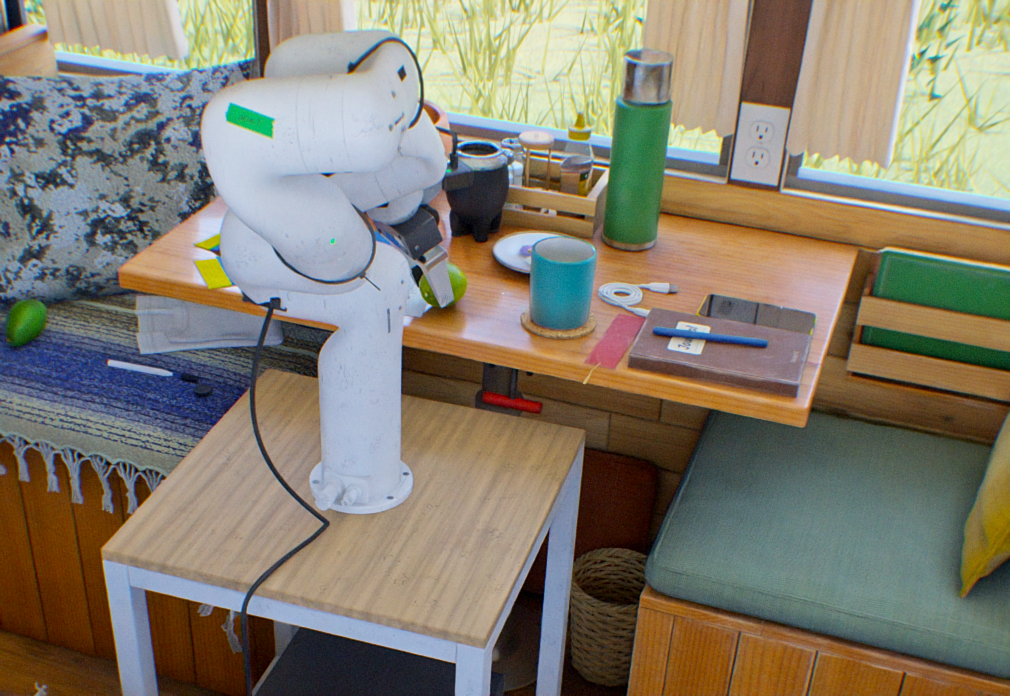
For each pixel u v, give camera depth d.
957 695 1.759
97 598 2.237
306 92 1.178
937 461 2.034
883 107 1.887
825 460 2.026
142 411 2.028
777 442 2.067
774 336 1.735
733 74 1.929
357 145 1.177
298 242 1.258
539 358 1.715
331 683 1.918
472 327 1.765
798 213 2.036
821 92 1.898
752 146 2.001
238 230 1.363
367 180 1.531
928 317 1.980
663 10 1.902
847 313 2.093
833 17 1.830
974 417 2.112
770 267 1.951
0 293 2.229
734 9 1.869
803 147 1.961
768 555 1.833
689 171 2.079
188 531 1.561
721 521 1.890
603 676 2.293
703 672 1.883
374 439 1.565
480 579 1.507
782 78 1.938
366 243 1.360
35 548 2.224
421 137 1.462
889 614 1.751
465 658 1.448
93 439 2.007
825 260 1.978
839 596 1.774
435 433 1.756
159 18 2.205
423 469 1.685
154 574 1.525
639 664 1.914
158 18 2.206
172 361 2.133
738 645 1.838
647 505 2.353
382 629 1.464
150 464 1.992
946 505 1.939
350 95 1.169
